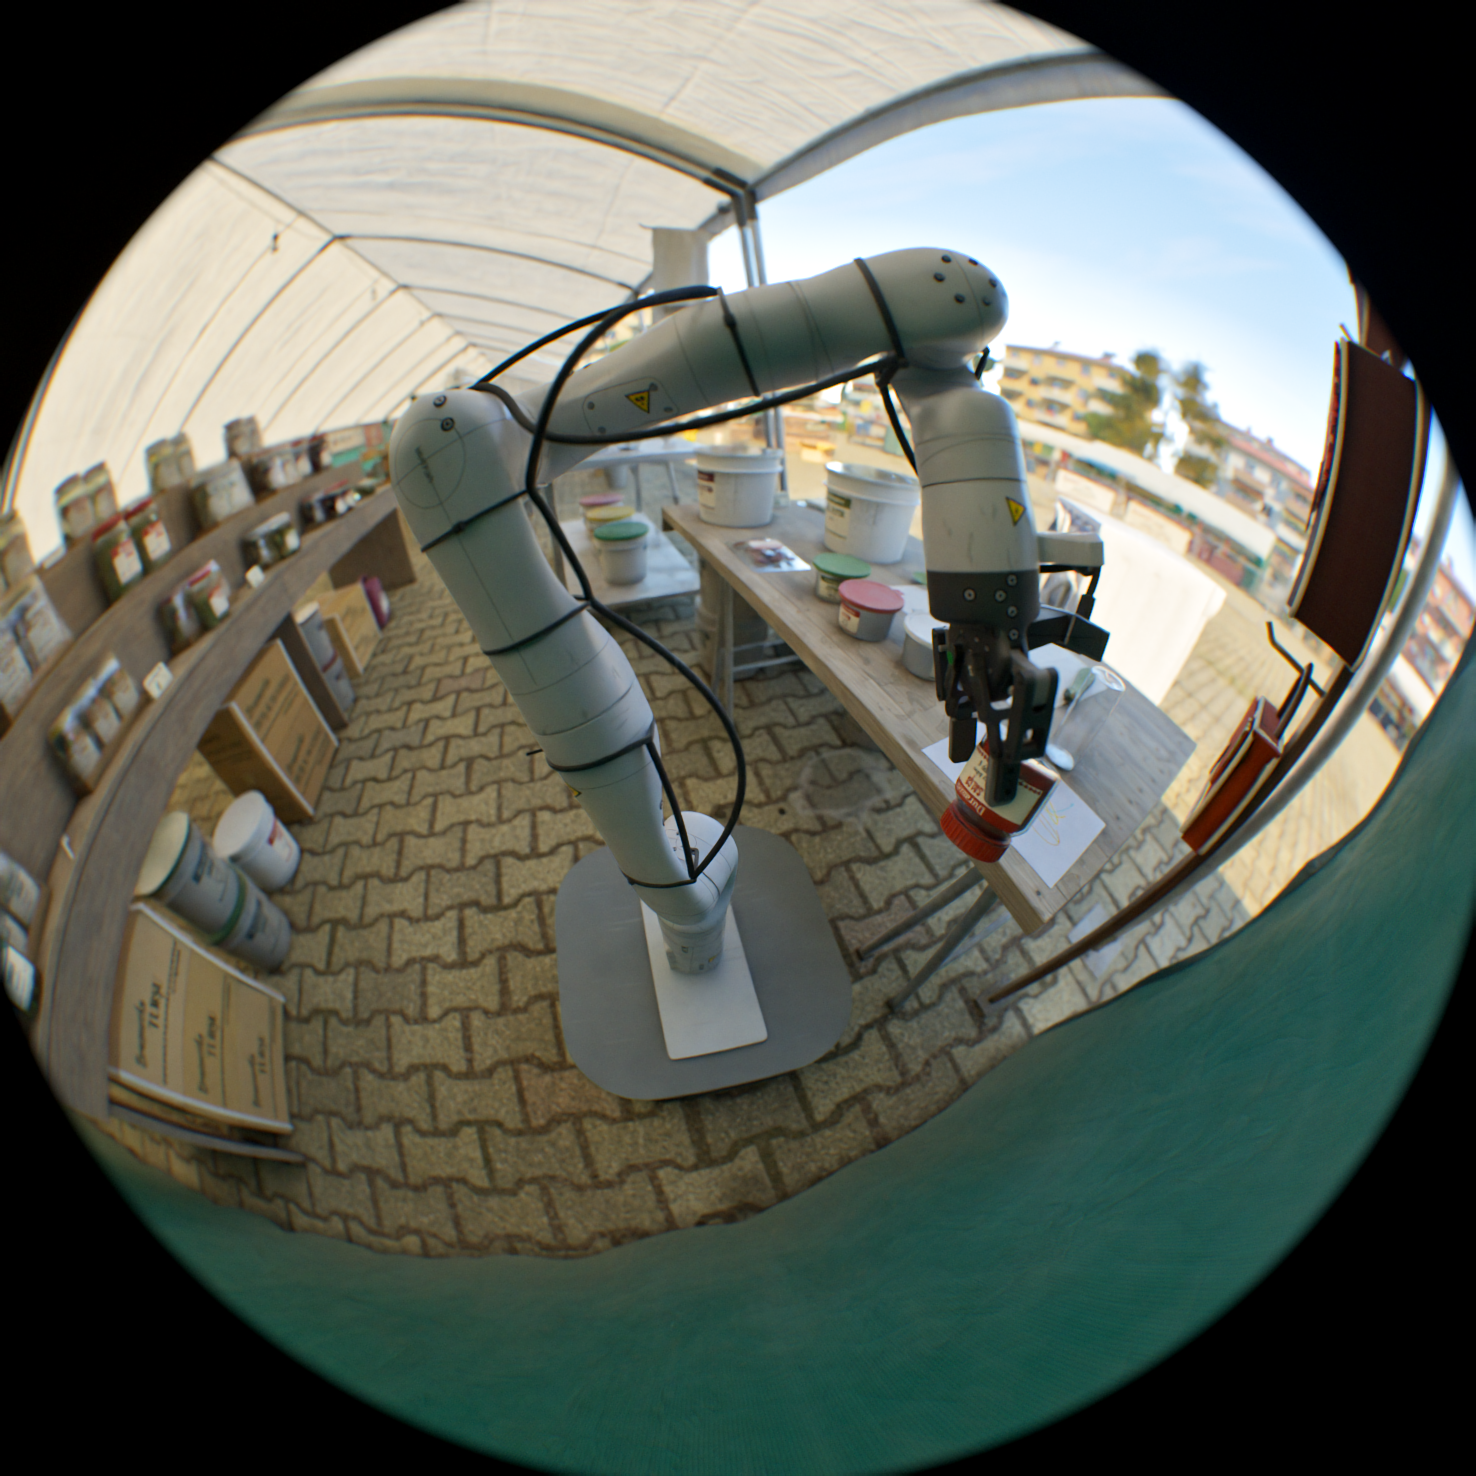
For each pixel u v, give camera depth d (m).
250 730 0.789
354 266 1.239
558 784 1.268
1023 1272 0.079
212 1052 0.270
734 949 0.646
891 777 1.342
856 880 1.074
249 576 0.788
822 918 0.699
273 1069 0.425
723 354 0.176
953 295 0.131
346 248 0.961
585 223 1.147
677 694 1.608
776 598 0.866
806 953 0.651
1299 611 0.151
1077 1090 0.318
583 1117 0.615
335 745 1.298
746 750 1.410
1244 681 2.276
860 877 1.078
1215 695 1.968
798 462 6.171
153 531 0.386
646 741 0.312
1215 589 0.871
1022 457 0.183
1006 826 0.265
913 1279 0.137
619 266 1.771
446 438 0.172
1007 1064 0.602
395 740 1.359
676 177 0.753
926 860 1.117
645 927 0.666
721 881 0.425
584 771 0.305
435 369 6.048
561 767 0.305
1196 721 1.692
